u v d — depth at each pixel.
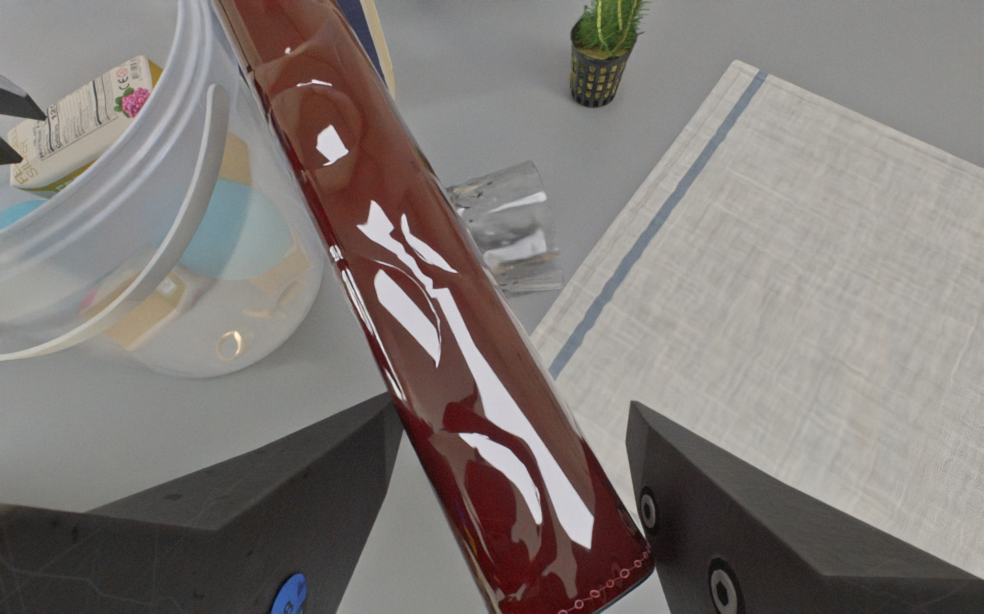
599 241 0.369
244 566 0.056
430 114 0.420
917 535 0.291
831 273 0.351
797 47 0.426
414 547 0.304
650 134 0.402
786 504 0.062
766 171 0.383
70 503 0.323
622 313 0.349
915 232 0.359
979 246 0.353
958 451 0.307
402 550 0.303
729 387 0.327
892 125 0.393
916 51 0.418
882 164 0.380
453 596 0.293
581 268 0.362
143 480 0.326
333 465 0.075
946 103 0.398
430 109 0.422
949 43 0.419
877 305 0.341
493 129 0.411
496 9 0.459
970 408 0.315
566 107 0.415
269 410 0.338
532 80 0.427
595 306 0.351
